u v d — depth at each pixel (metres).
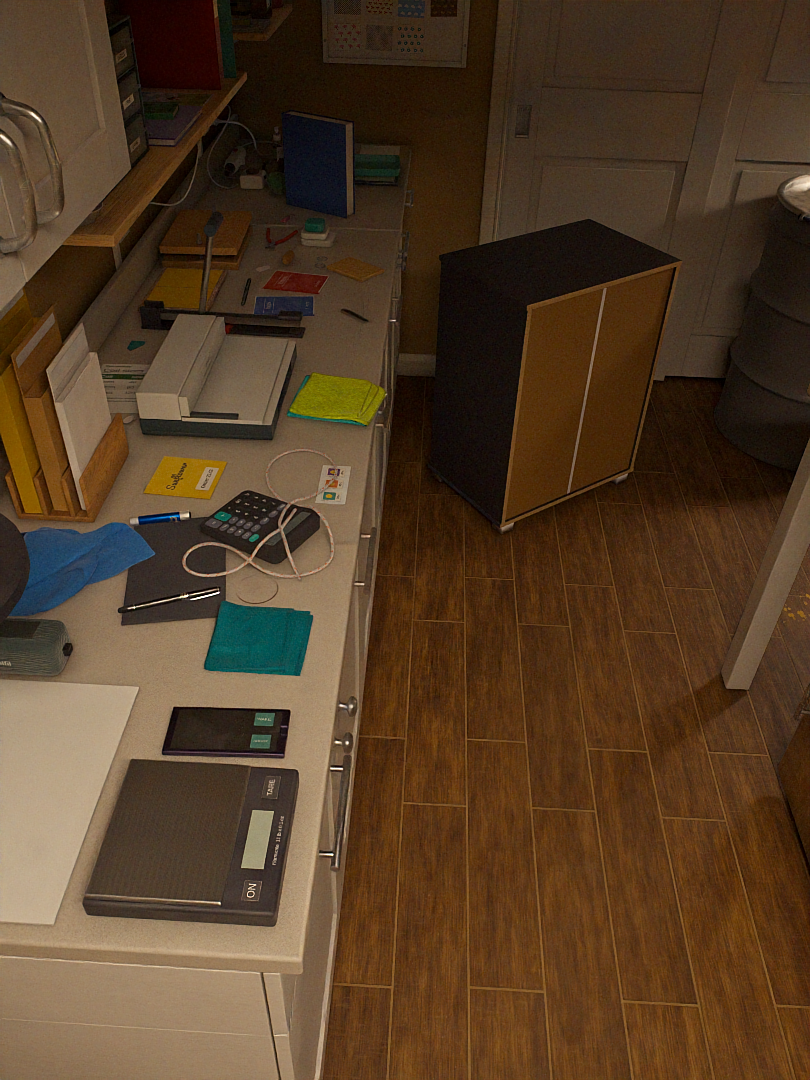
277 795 0.997
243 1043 1.027
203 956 0.890
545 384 2.570
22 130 0.896
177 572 1.322
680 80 2.924
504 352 2.491
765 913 1.883
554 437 2.735
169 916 0.902
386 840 1.998
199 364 1.645
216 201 2.578
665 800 2.095
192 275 2.138
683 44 2.856
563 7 2.807
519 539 2.837
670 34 2.840
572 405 2.697
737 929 1.855
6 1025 1.029
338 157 2.397
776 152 3.090
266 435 1.597
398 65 2.919
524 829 2.027
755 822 2.054
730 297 3.439
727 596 2.651
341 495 1.486
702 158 3.074
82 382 1.368
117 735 1.090
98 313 1.849
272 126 3.061
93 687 1.148
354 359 1.856
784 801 2.101
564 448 2.796
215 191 2.645
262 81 2.971
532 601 2.615
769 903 1.901
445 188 3.166
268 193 2.641
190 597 1.271
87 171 1.048
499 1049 1.664
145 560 1.342
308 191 2.507
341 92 2.981
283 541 1.336
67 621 1.245
